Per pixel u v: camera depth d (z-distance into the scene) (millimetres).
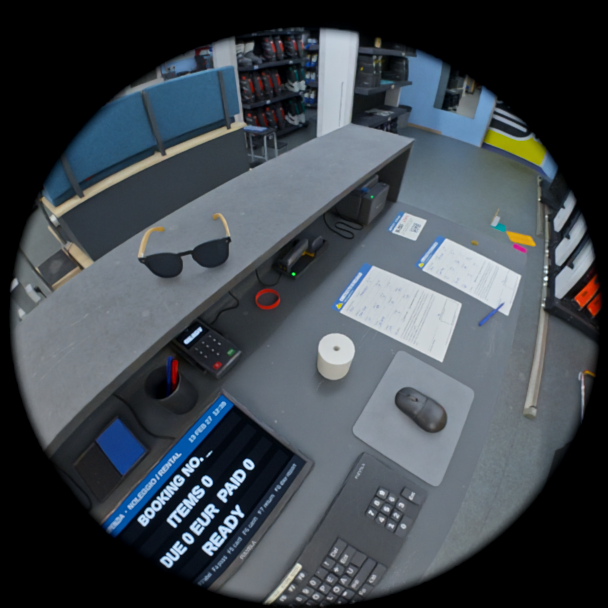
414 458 455
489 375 556
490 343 606
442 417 468
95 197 1244
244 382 548
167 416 502
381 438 478
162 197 1584
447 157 3410
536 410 1277
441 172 3080
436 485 426
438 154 3459
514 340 1609
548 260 2100
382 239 839
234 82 1521
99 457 443
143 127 1252
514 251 823
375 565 348
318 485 435
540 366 1487
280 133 3572
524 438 1237
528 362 1510
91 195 1213
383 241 833
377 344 605
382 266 763
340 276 737
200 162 1673
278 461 438
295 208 519
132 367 318
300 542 381
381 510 394
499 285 722
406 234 857
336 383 548
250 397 529
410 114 4112
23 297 1145
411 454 460
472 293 702
